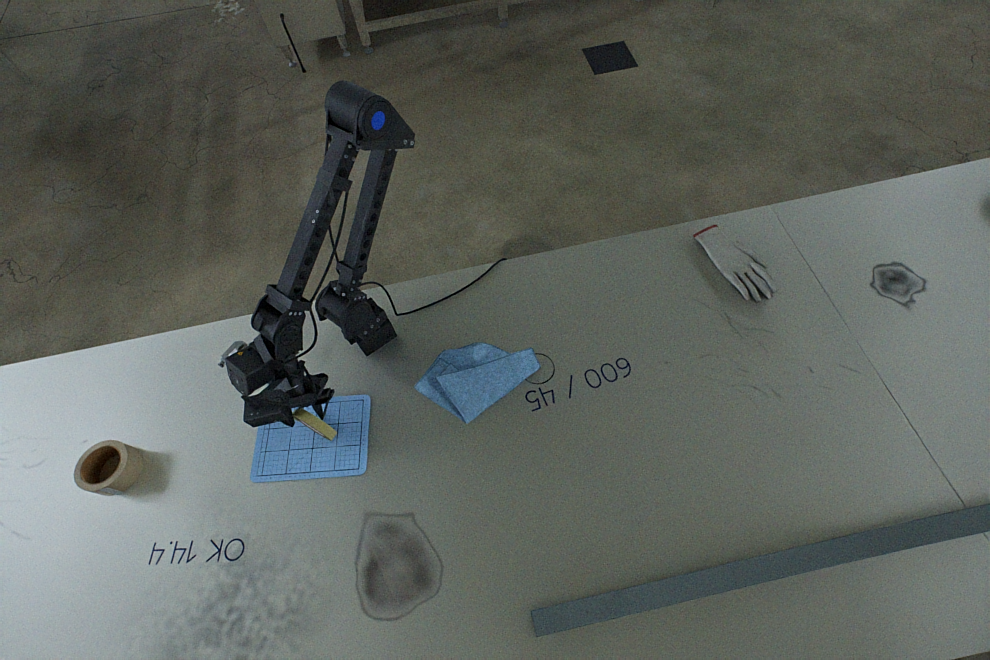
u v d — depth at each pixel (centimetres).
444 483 101.5
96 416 114.0
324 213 87.7
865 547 87.1
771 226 126.0
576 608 85.8
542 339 115.4
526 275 124.1
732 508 95.3
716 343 111.9
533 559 93.6
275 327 88.0
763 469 98.3
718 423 103.3
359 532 98.1
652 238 126.8
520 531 96.1
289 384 96.2
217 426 110.8
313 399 90.2
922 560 89.1
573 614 85.4
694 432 102.8
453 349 114.7
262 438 108.4
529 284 122.8
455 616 90.0
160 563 97.9
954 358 106.3
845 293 115.5
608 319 116.7
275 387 90.3
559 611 85.7
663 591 86.1
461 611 90.3
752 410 104.1
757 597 88.1
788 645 84.5
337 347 118.2
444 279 125.3
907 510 93.1
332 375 114.8
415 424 107.8
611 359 111.8
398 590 92.7
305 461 105.3
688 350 111.5
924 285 115.1
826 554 87.0
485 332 117.3
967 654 82.5
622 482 99.1
